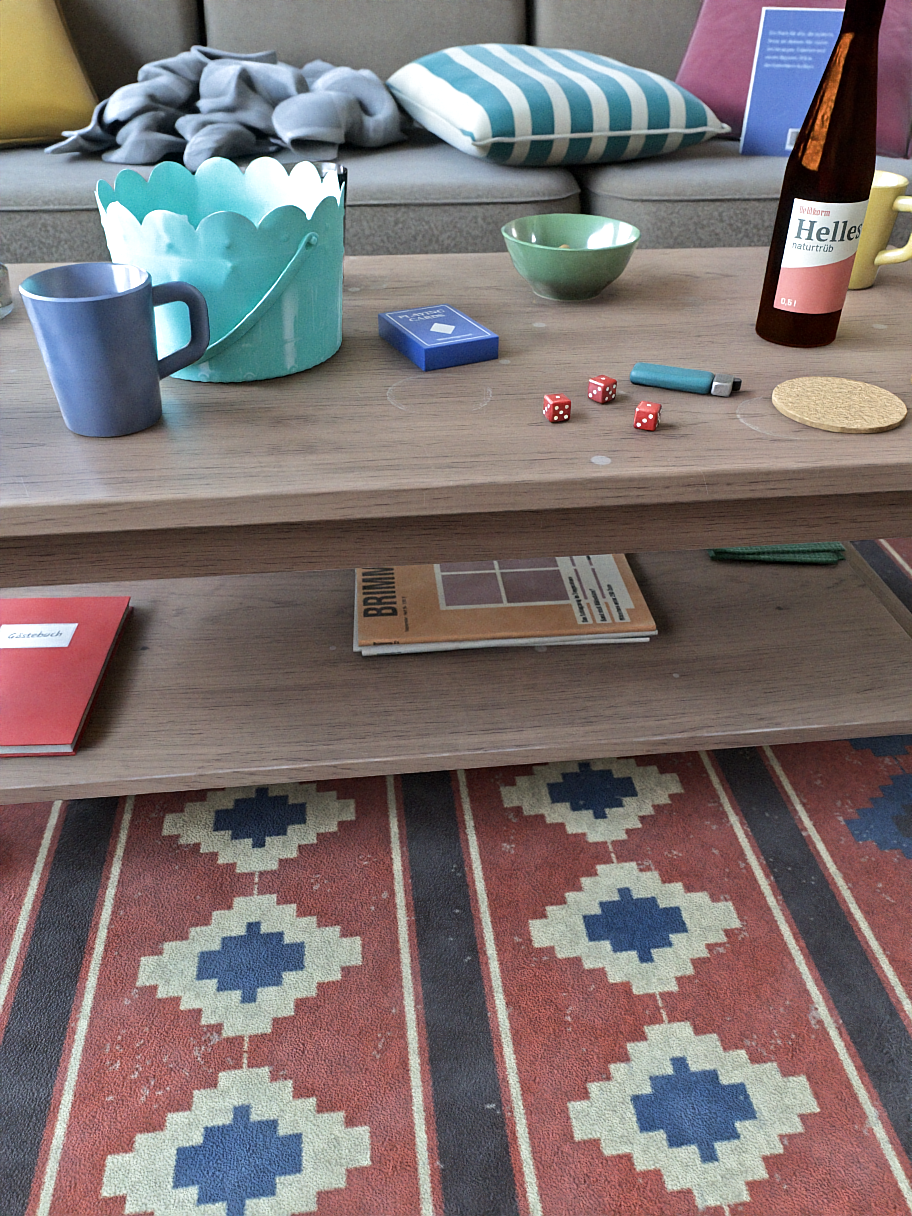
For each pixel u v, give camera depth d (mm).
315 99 1371
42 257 1287
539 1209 650
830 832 924
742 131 1551
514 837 916
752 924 838
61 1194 654
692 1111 705
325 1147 681
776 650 911
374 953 811
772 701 851
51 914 839
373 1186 661
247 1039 747
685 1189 661
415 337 765
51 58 1408
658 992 783
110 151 1417
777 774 987
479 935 826
